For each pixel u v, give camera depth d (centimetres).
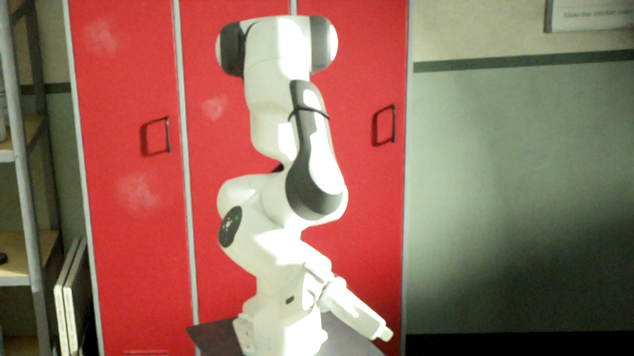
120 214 316.2
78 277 349.5
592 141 331.0
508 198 342.5
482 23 321.5
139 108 301.8
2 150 324.0
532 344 361.9
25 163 323.4
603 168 334.0
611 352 358.7
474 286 356.7
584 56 321.0
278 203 176.1
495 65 326.0
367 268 311.4
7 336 391.1
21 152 322.1
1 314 389.0
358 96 291.0
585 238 344.1
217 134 301.5
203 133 302.0
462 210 346.5
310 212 172.8
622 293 349.9
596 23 315.1
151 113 301.9
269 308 229.4
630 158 331.4
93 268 325.0
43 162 360.9
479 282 355.9
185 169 307.3
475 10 320.3
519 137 333.9
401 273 312.4
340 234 308.3
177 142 304.3
